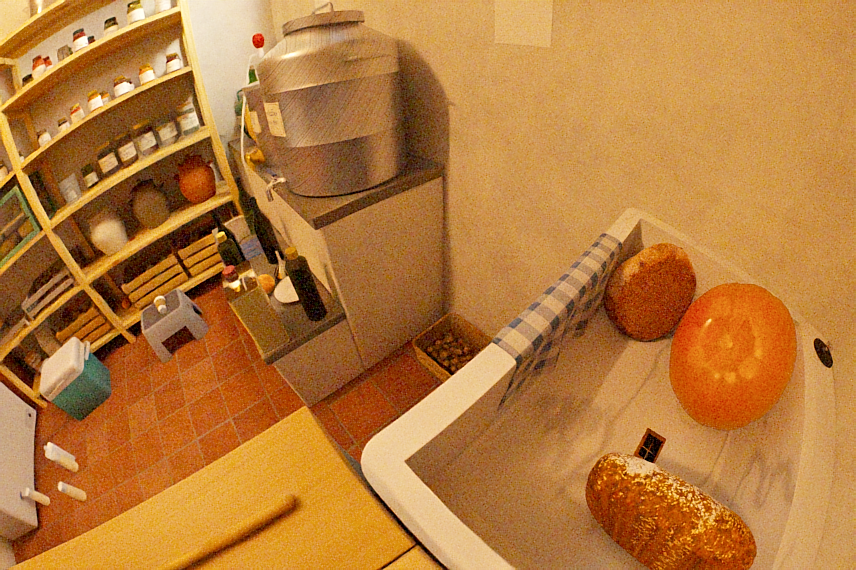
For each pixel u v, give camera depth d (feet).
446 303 4.483
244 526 0.502
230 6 3.435
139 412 3.320
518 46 1.715
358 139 2.283
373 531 0.552
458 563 0.525
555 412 1.427
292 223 3.266
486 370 0.950
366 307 3.385
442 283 4.189
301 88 1.879
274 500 0.571
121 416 3.194
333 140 2.212
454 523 0.608
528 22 1.531
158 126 3.417
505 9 1.574
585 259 1.303
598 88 1.488
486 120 2.336
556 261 2.535
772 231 0.958
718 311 0.998
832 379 0.523
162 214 4.183
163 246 5.012
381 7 2.349
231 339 4.507
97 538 0.335
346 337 3.419
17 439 1.587
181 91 3.859
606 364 1.602
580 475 1.155
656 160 1.442
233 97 4.661
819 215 0.639
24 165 1.599
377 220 2.837
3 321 2.211
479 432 1.264
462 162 2.825
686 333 1.139
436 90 2.549
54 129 2.233
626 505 0.735
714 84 0.896
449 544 0.566
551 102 1.807
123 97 2.509
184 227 5.322
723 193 1.163
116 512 1.992
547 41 1.531
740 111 0.848
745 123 0.857
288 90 1.895
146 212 3.865
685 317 1.207
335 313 3.151
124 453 2.739
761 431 0.784
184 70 2.990
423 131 3.002
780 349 0.662
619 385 1.487
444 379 3.761
